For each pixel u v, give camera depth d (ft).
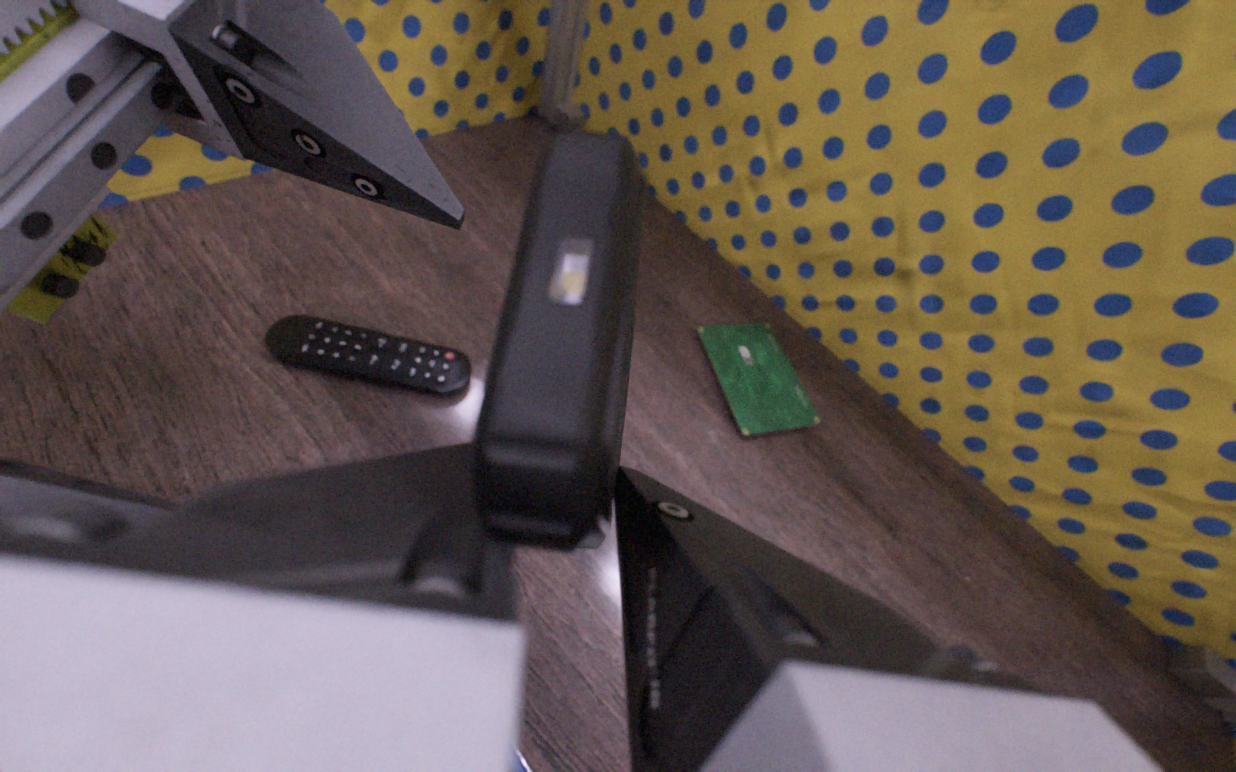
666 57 2.013
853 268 1.913
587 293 0.170
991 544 1.820
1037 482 1.837
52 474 0.284
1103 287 1.418
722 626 0.173
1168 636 1.789
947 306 1.742
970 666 0.184
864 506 1.744
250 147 0.394
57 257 0.355
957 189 1.544
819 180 1.832
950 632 1.563
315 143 0.367
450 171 2.095
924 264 1.725
